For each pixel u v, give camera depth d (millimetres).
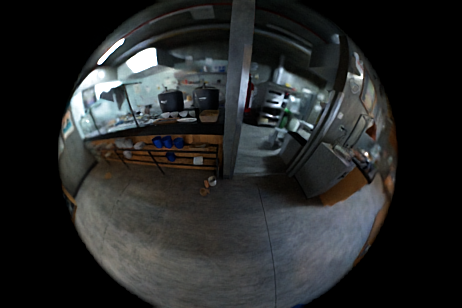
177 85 2056
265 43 1317
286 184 1241
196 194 1060
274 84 2021
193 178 1252
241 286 296
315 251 424
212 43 1453
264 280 324
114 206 613
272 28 661
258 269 431
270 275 358
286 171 1443
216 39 1363
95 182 686
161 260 395
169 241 577
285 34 713
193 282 297
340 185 675
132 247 363
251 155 1775
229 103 590
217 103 932
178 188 1092
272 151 1944
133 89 1950
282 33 717
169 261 415
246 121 3563
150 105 2201
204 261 491
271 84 2019
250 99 852
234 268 454
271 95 2323
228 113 643
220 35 1176
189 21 528
